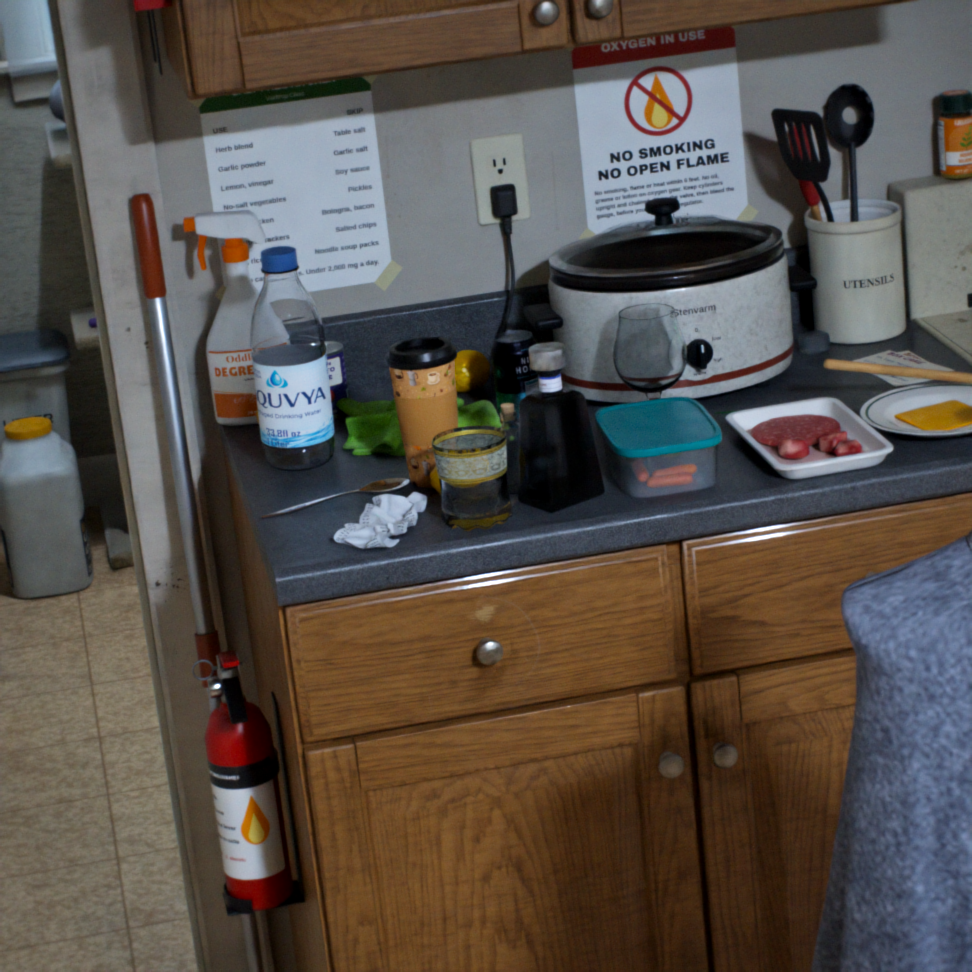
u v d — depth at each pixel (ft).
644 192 11.705
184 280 11.441
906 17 11.698
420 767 10.069
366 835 10.110
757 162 11.765
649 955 10.521
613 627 10.048
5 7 18.799
